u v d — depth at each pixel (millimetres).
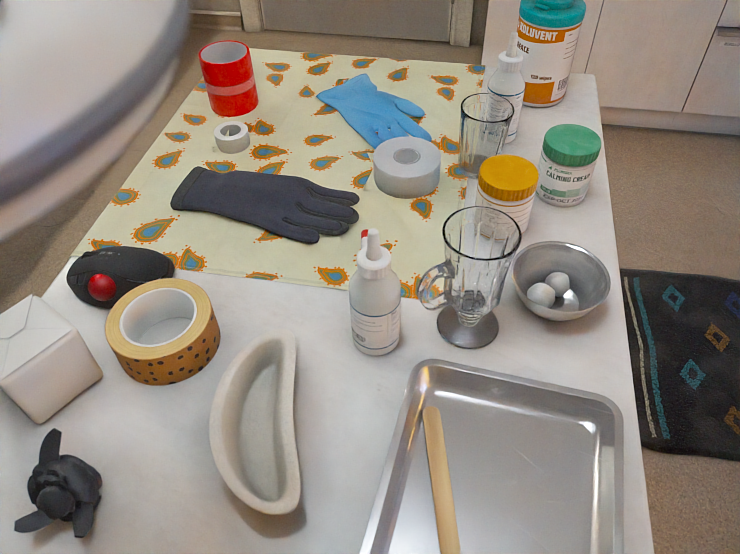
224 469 539
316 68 1098
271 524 542
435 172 834
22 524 514
